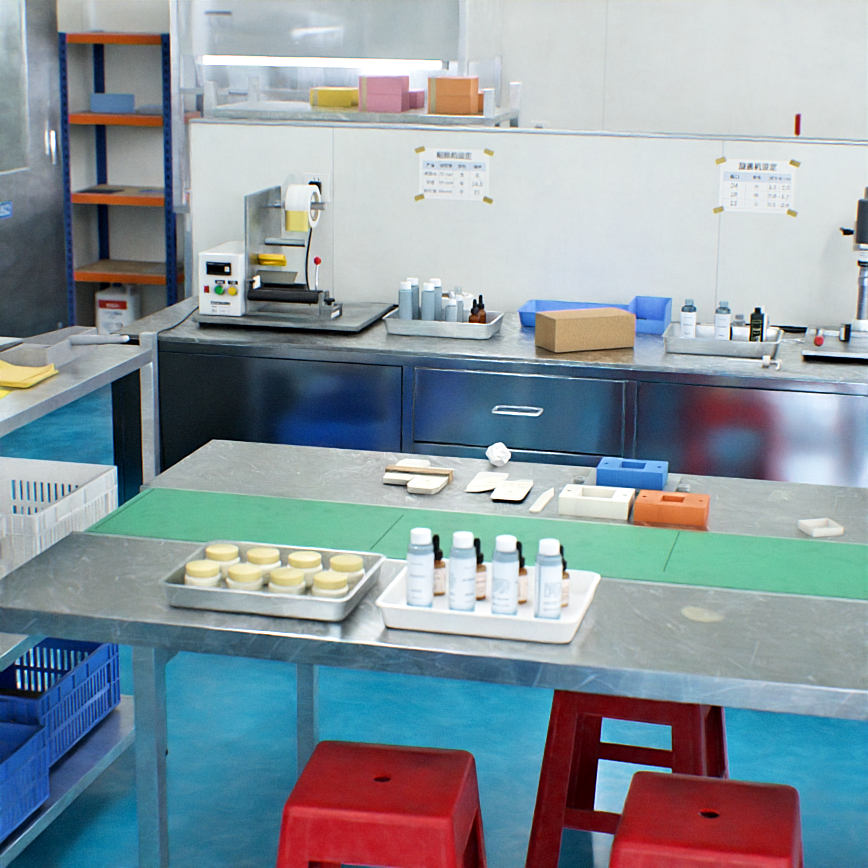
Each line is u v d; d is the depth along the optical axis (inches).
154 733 115.74
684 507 129.83
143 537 125.18
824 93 301.26
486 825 150.83
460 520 130.06
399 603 111.77
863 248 188.82
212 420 195.63
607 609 112.07
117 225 336.73
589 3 307.00
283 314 200.08
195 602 110.80
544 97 312.49
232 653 108.17
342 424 192.17
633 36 306.53
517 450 188.26
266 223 205.46
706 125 307.07
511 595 107.94
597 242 208.69
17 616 111.11
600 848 147.01
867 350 186.74
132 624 109.33
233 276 199.64
